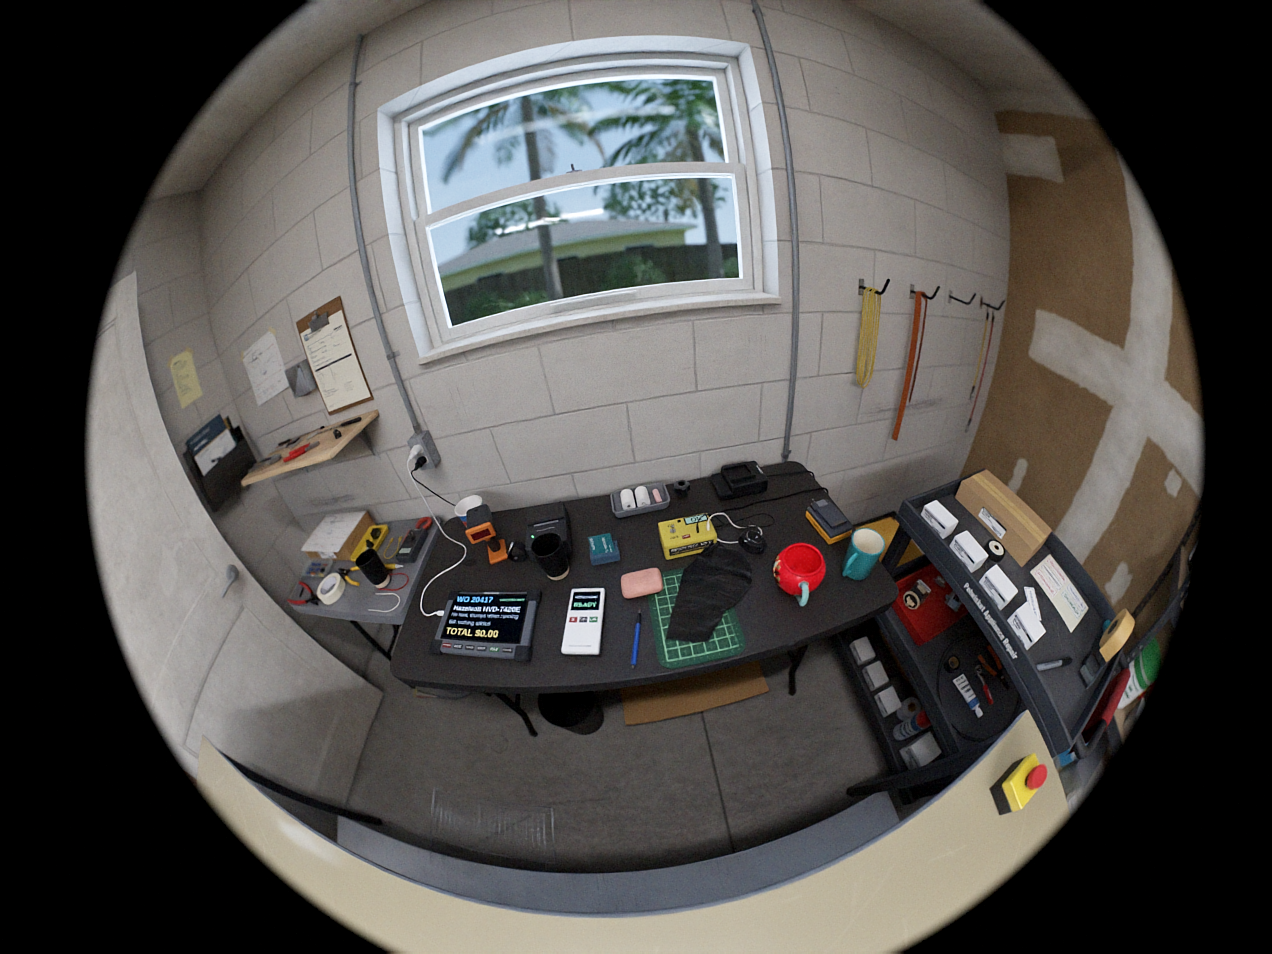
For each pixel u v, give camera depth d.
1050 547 0.414
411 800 0.601
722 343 0.862
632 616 0.659
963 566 0.469
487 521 0.744
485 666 0.564
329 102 0.267
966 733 0.369
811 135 0.559
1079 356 0.490
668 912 0.123
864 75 0.411
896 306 0.839
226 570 0.435
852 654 0.961
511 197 0.676
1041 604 0.330
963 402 1.086
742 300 0.784
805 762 0.749
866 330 0.811
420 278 0.732
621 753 0.892
